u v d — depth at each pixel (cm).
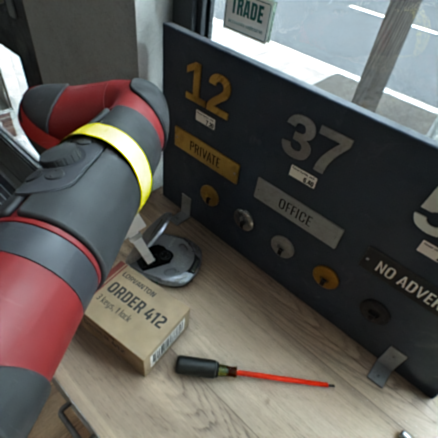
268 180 65.1
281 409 60.2
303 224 63.9
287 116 55.7
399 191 49.1
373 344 67.0
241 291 76.0
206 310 71.9
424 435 59.8
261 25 60.1
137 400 58.8
